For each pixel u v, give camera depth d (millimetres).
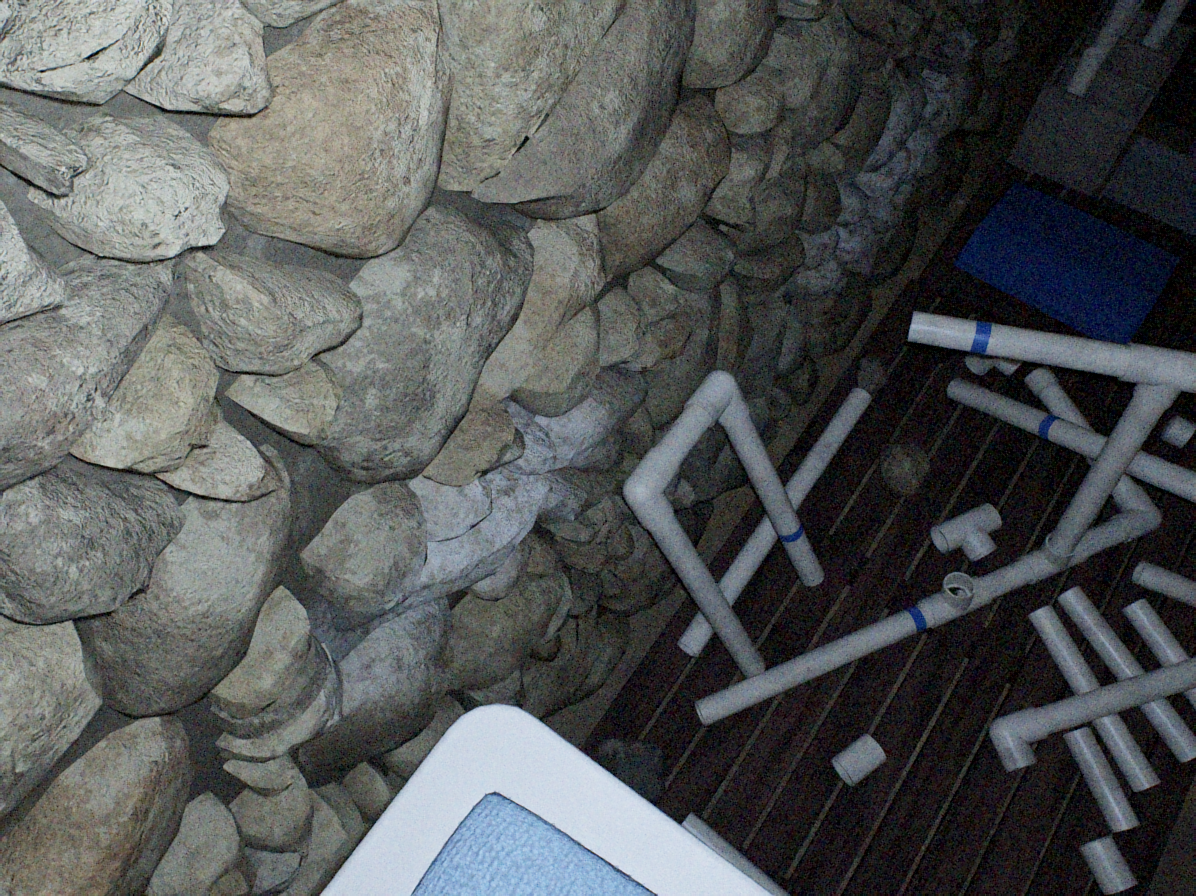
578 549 1293
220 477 608
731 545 1618
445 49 587
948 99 1751
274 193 560
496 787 663
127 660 674
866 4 1207
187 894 838
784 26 1128
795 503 1611
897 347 1796
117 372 497
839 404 1741
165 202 453
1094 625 1493
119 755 730
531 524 1040
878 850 1388
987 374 1761
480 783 664
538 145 764
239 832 875
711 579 1336
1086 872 1365
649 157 888
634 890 616
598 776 664
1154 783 1380
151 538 598
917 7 1356
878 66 1319
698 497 1628
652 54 785
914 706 1482
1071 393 1737
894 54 1406
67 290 487
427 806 658
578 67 695
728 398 1254
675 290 1106
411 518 876
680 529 1257
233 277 562
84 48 389
